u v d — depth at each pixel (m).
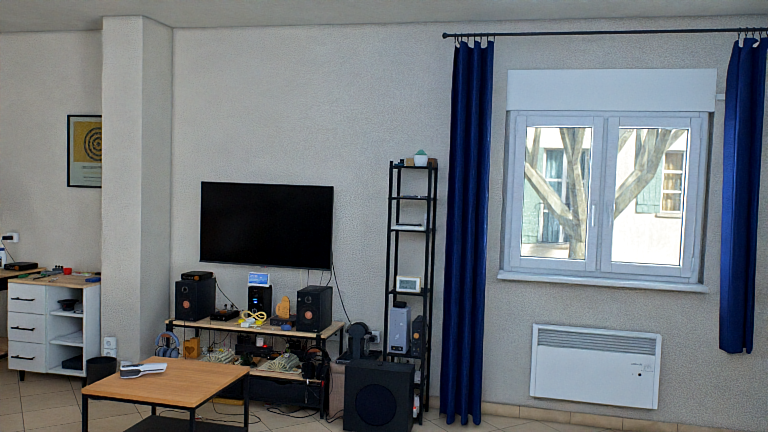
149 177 4.268
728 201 3.477
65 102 4.696
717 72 3.679
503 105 3.968
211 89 4.420
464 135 3.752
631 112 3.807
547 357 3.890
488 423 3.928
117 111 4.192
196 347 4.250
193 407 2.874
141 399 2.931
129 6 3.906
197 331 4.484
